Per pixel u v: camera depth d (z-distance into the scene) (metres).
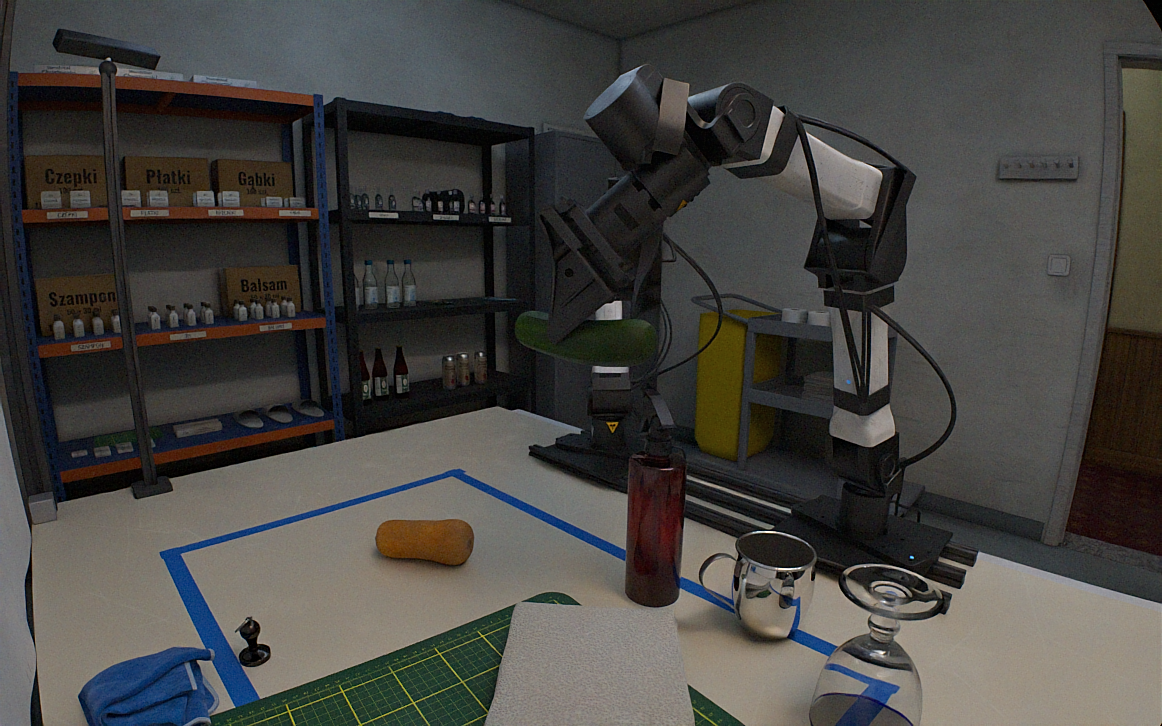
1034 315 2.310
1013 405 2.417
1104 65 1.944
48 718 0.449
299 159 2.528
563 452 1.100
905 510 2.459
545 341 0.574
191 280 2.315
